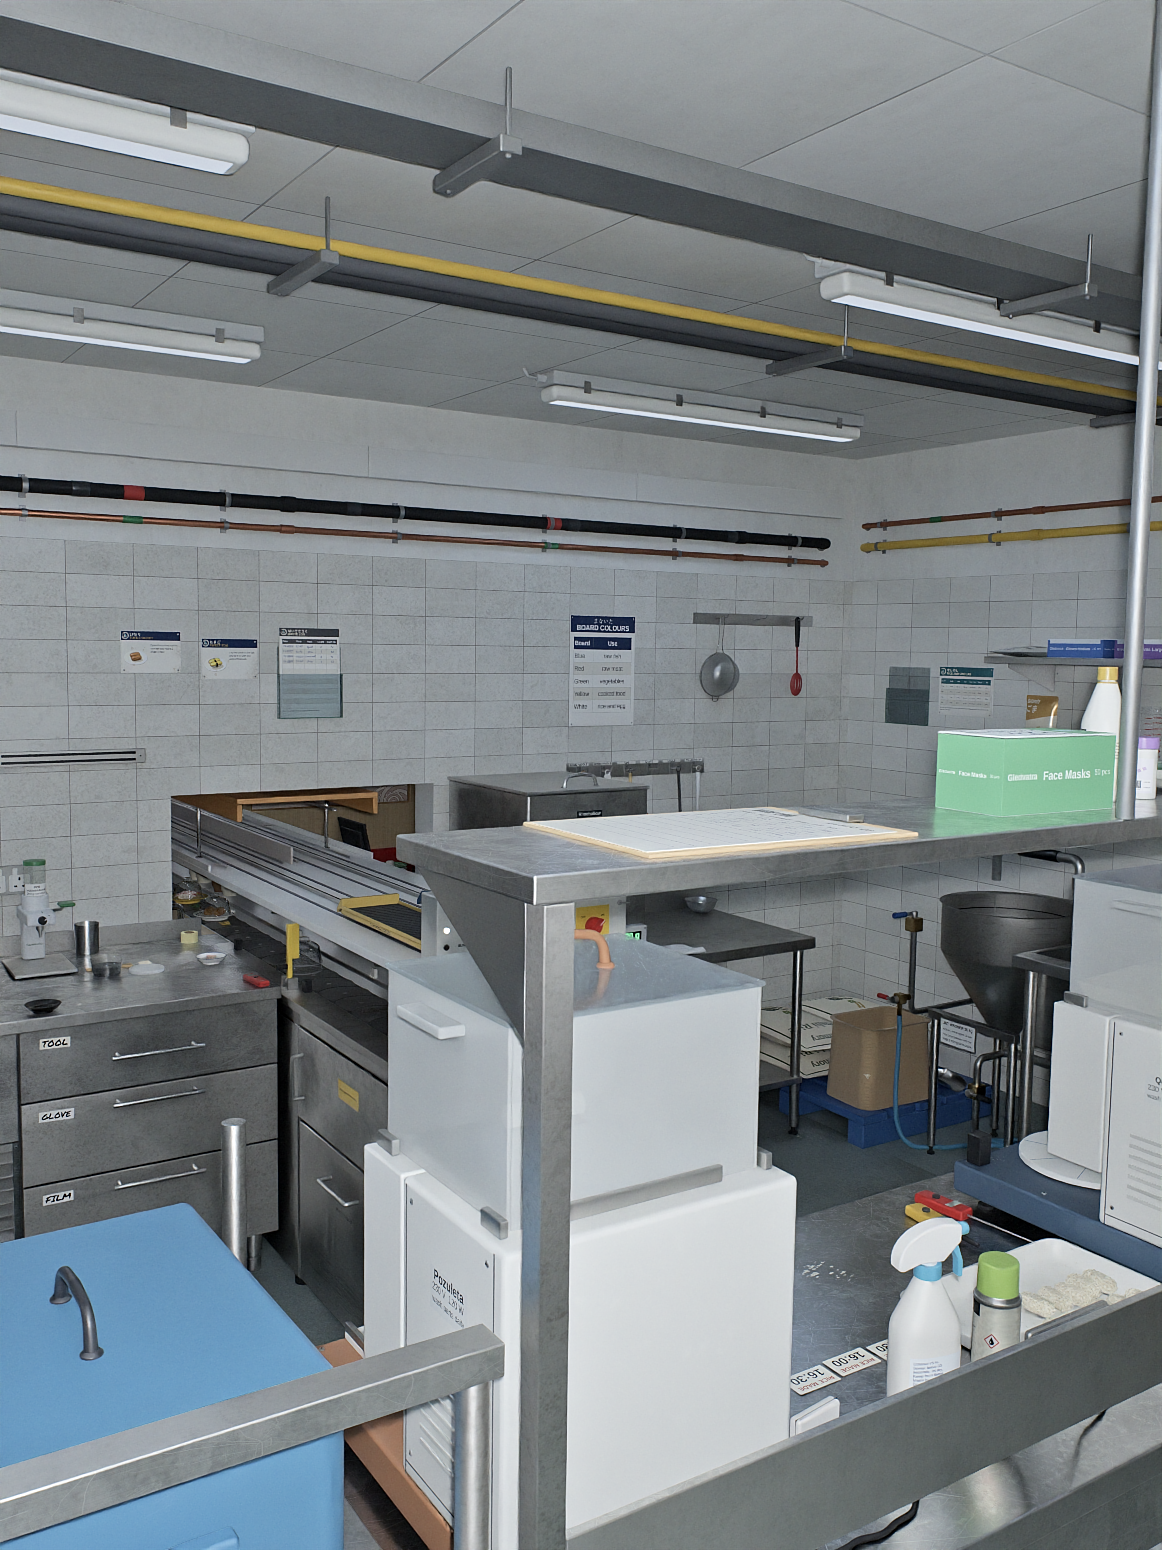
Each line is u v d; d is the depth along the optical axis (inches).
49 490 153.84
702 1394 53.63
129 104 75.96
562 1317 43.67
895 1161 185.57
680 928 197.06
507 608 190.71
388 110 71.07
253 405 168.24
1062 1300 75.84
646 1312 51.69
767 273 113.85
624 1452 51.67
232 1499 43.40
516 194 94.81
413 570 182.19
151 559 162.96
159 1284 52.32
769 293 120.27
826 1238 85.35
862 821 54.18
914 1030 195.21
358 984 155.87
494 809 175.73
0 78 72.65
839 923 232.07
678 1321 52.62
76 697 159.53
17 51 64.33
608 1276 50.52
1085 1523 66.86
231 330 133.91
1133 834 58.38
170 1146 141.53
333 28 69.55
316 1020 138.86
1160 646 168.87
